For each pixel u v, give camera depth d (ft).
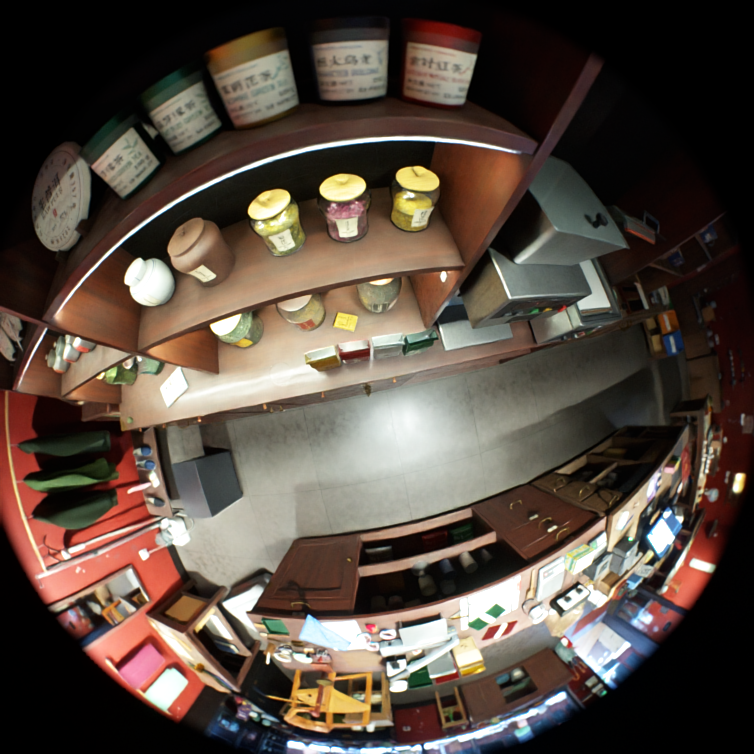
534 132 0.362
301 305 1.918
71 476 1.407
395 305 2.495
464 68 0.210
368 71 0.260
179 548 4.513
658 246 0.813
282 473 4.938
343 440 5.045
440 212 1.318
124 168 0.243
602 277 1.743
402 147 1.006
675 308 3.640
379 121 0.376
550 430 5.003
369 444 5.030
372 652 1.824
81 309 0.650
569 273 1.156
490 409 5.108
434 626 1.765
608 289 1.708
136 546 3.073
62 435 1.505
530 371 5.226
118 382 2.078
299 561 3.588
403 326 2.461
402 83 0.326
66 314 0.525
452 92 0.311
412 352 2.286
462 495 4.833
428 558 3.257
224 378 2.398
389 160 1.109
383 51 0.193
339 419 5.110
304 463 4.974
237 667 2.642
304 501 4.845
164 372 2.416
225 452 4.663
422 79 0.283
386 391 5.188
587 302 1.724
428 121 0.377
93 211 0.348
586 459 4.533
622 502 2.038
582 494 3.050
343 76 0.271
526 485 4.540
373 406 5.145
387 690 3.039
